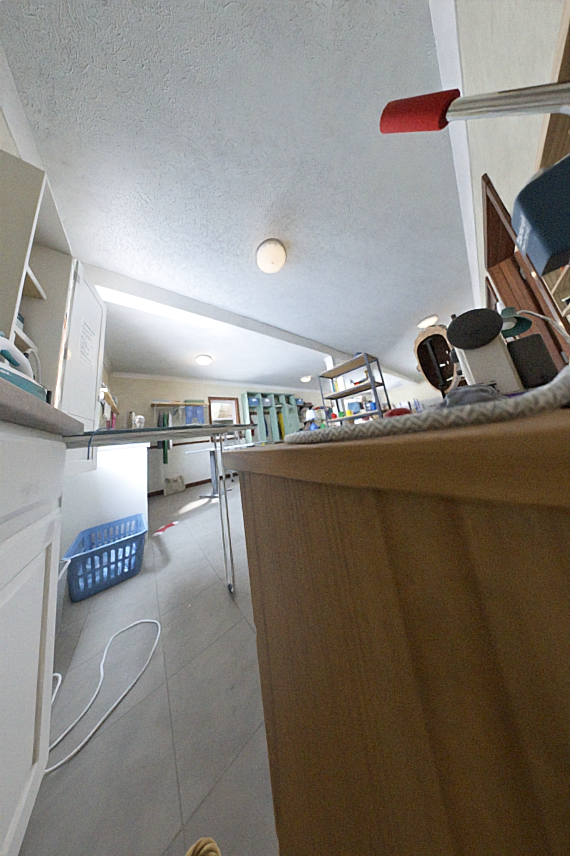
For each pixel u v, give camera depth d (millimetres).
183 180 1047
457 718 66
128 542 1104
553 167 112
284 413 5442
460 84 799
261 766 381
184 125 857
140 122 829
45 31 609
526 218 122
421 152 1055
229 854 296
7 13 573
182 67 715
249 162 1014
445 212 1403
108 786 377
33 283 766
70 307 924
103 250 1342
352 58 743
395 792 82
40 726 328
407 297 2379
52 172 932
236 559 1143
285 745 150
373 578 93
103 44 647
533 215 119
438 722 70
